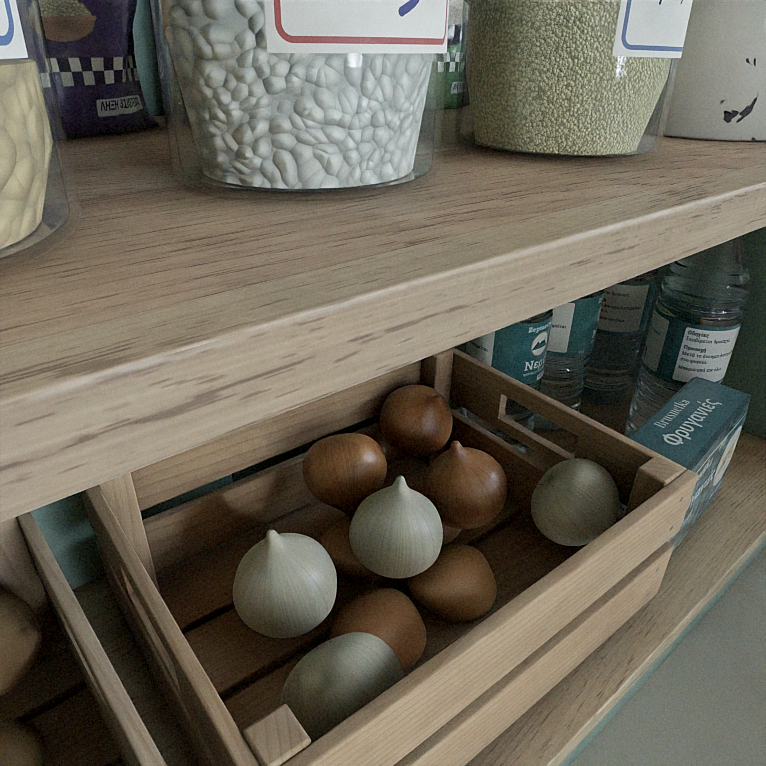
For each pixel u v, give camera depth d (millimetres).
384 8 177
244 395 120
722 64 339
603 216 194
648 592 496
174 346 108
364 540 450
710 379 647
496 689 377
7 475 96
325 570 416
